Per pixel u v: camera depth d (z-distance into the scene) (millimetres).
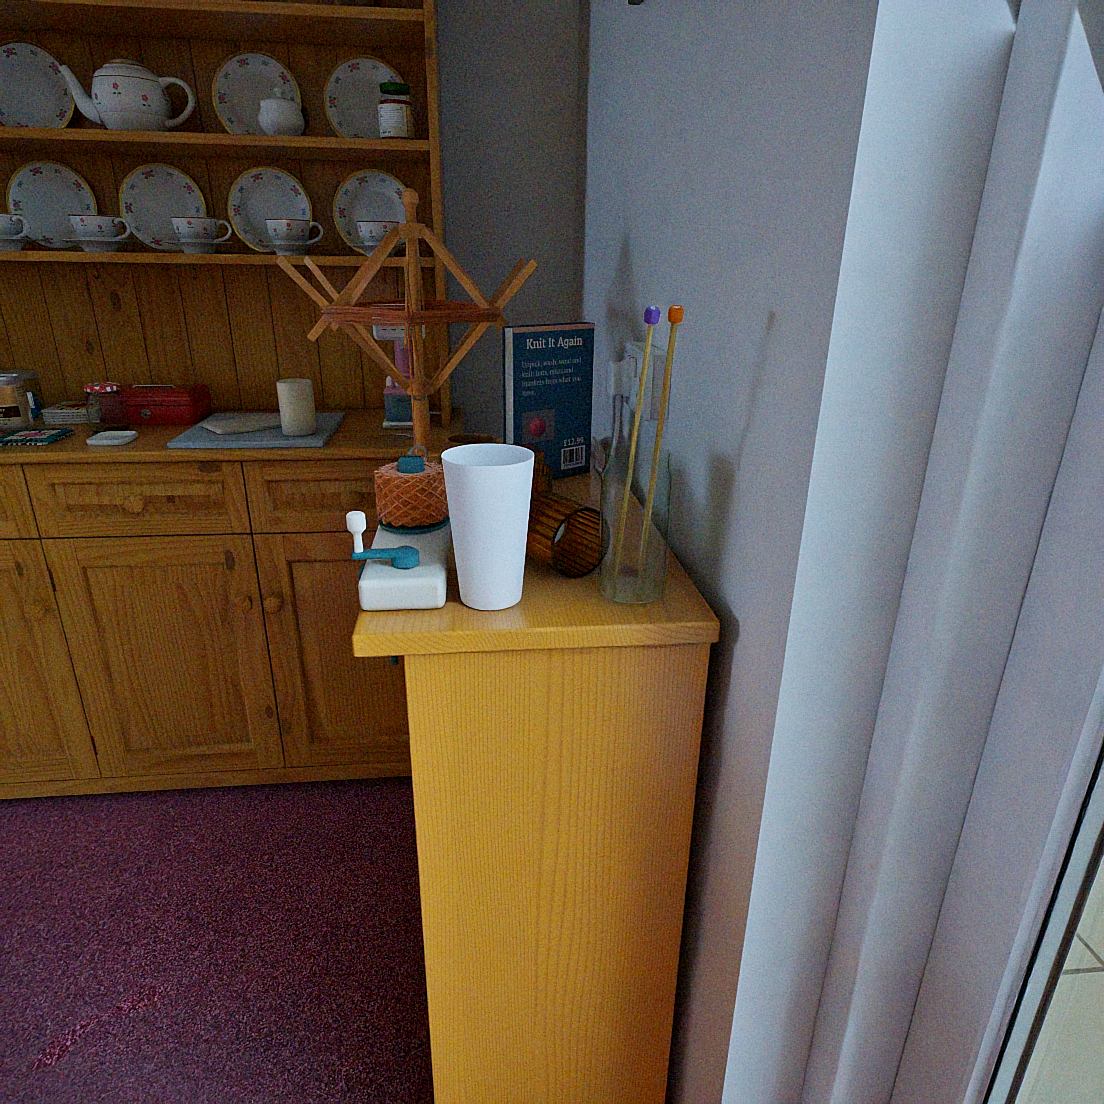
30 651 1610
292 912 1487
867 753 668
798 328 579
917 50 467
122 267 1714
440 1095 937
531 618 720
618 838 815
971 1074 643
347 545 1591
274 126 1495
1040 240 468
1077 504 509
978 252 505
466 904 827
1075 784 529
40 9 1393
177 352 1793
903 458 567
